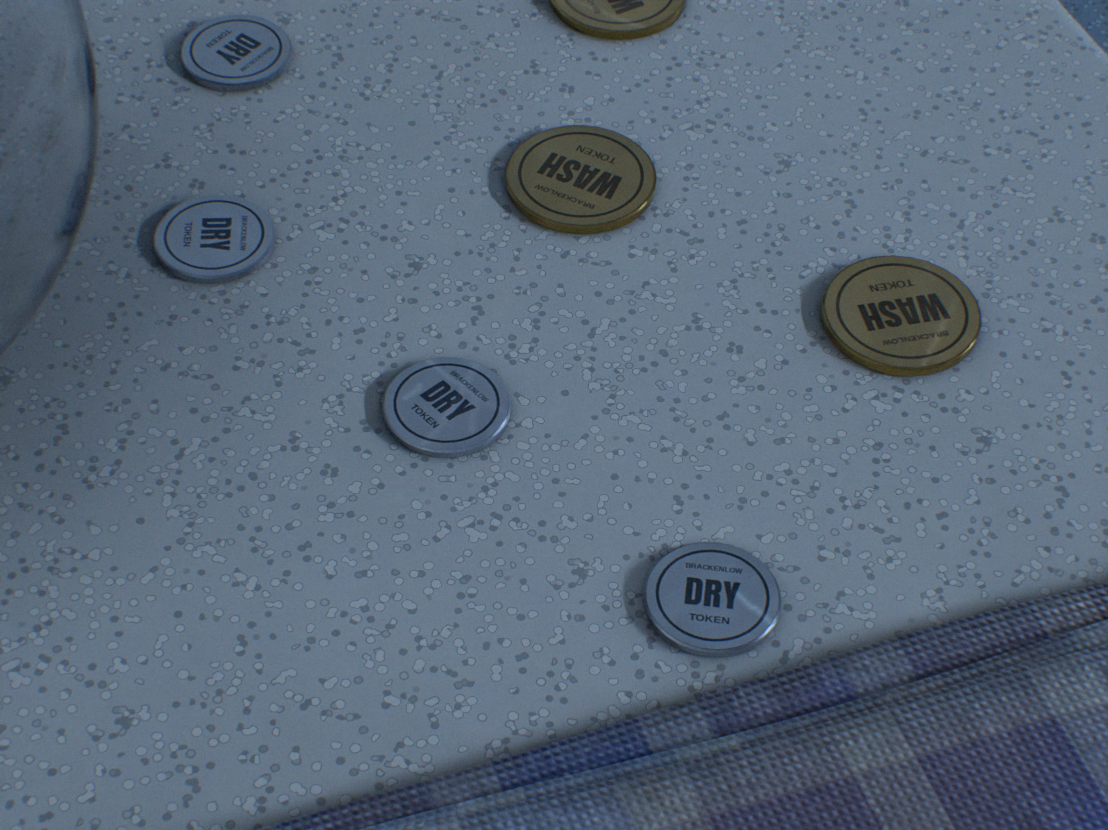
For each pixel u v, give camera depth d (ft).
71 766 1.080
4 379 1.246
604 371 1.265
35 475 1.201
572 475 1.213
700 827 1.039
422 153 1.383
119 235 1.326
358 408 1.240
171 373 1.253
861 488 1.213
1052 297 1.316
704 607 1.148
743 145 1.397
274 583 1.158
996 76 1.450
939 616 1.157
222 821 1.062
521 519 1.191
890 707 1.088
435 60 1.443
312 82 1.425
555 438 1.230
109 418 1.230
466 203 1.354
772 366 1.272
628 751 1.082
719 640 1.134
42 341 1.267
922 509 1.205
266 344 1.271
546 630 1.143
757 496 1.207
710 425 1.240
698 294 1.308
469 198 1.357
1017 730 1.081
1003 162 1.394
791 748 1.070
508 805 1.044
